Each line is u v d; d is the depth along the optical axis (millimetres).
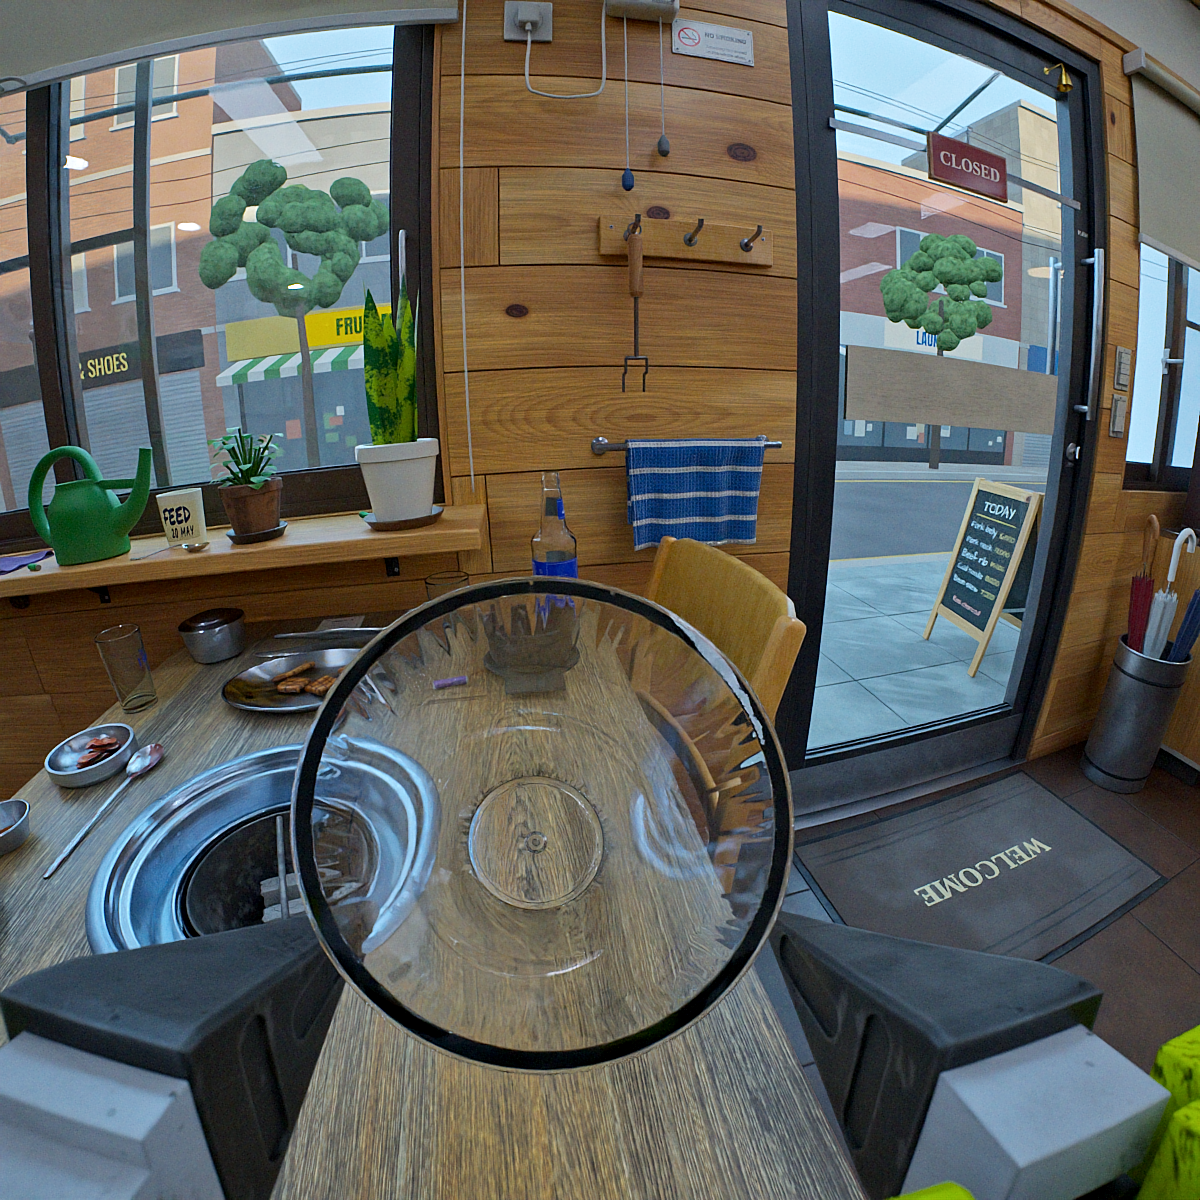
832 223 950
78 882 321
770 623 626
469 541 755
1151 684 1225
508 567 1002
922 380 1116
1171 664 1180
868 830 1345
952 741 1468
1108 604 1430
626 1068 251
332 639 837
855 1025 63
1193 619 1189
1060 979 52
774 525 1089
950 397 1144
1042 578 1367
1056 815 1290
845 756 1379
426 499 777
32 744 867
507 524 977
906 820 1365
